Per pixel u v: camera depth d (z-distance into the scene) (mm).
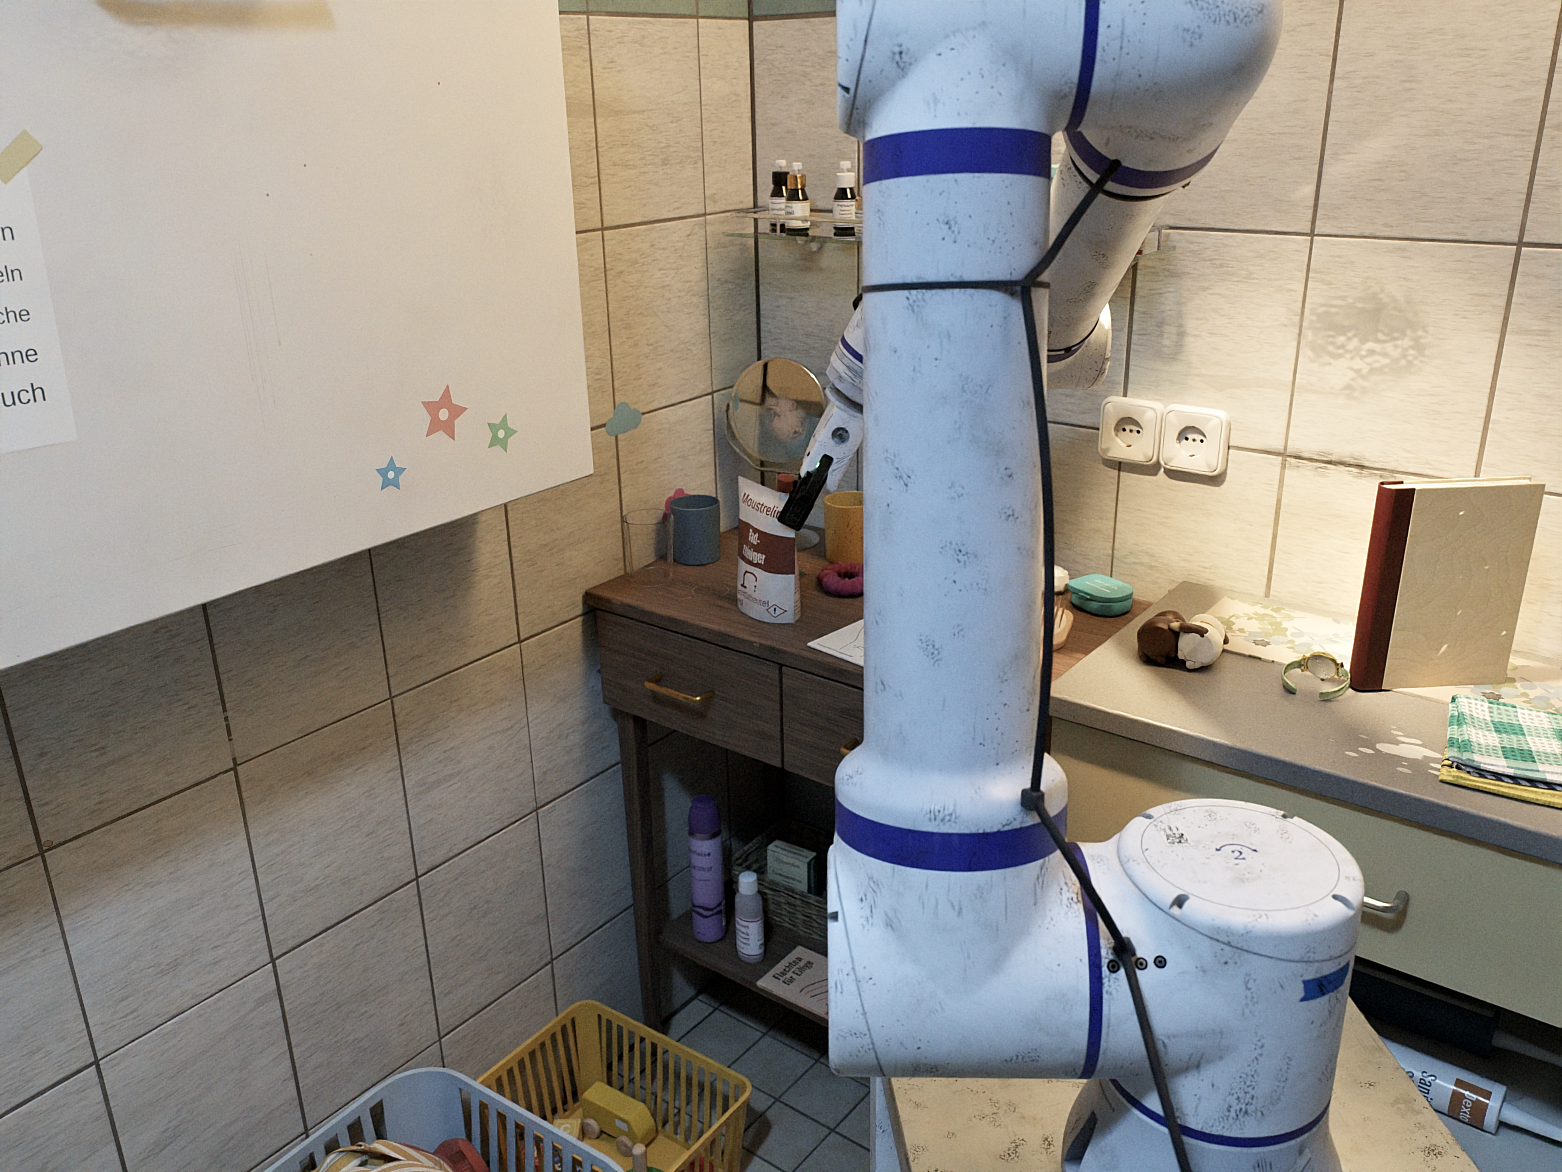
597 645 1817
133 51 987
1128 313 1593
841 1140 1889
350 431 1207
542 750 1773
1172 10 735
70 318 991
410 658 1559
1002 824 811
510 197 1298
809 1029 2110
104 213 994
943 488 792
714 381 1900
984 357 777
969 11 740
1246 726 1273
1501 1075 1397
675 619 1671
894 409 799
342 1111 1623
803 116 1794
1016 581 812
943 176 760
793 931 1998
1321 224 1427
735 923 2023
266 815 1444
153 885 1353
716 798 2121
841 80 765
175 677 1324
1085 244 1018
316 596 1437
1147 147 832
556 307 1376
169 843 1358
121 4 974
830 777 1587
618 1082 2008
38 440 990
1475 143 1316
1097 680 1376
